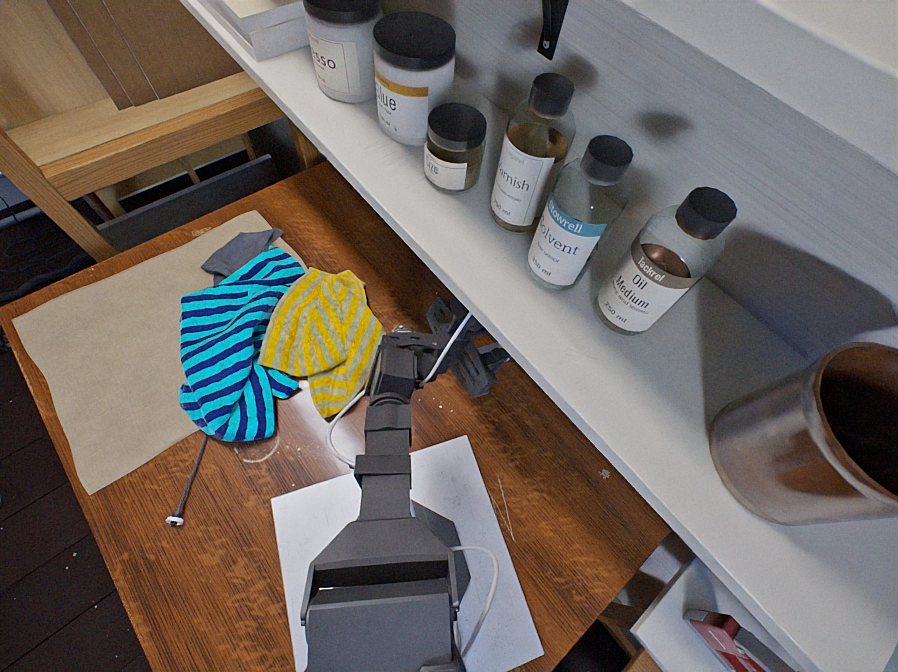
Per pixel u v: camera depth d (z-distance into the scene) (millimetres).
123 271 890
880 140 134
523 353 409
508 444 790
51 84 839
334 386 793
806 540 351
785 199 370
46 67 817
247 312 789
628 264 362
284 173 1677
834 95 137
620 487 771
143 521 685
